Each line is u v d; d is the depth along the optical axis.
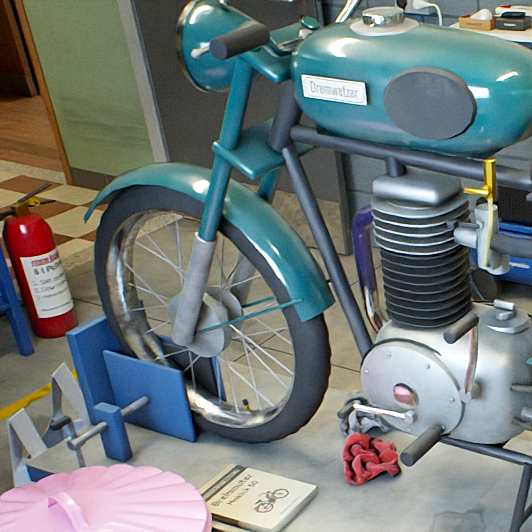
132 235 2.528
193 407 2.678
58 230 5.163
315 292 2.322
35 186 5.685
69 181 5.674
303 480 2.534
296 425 2.532
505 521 2.366
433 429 2.127
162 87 4.908
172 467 2.605
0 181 5.758
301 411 2.488
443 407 2.121
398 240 2.046
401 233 2.029
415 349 2.108
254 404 2.843
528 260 4.132
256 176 2.123
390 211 2.024
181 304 2.401
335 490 2.494
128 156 5.384
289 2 4.247
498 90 1.800
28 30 5.305
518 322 2.132
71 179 5.659
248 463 2.606
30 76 7.067
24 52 7.002
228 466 2.557
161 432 2.733
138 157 5.353
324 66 1.904
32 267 4.060
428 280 2.088
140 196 2.408
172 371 2.598
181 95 4.869
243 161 2.122
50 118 5.519
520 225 4.136
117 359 2.679
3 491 3.350
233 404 2.847
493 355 2.069
